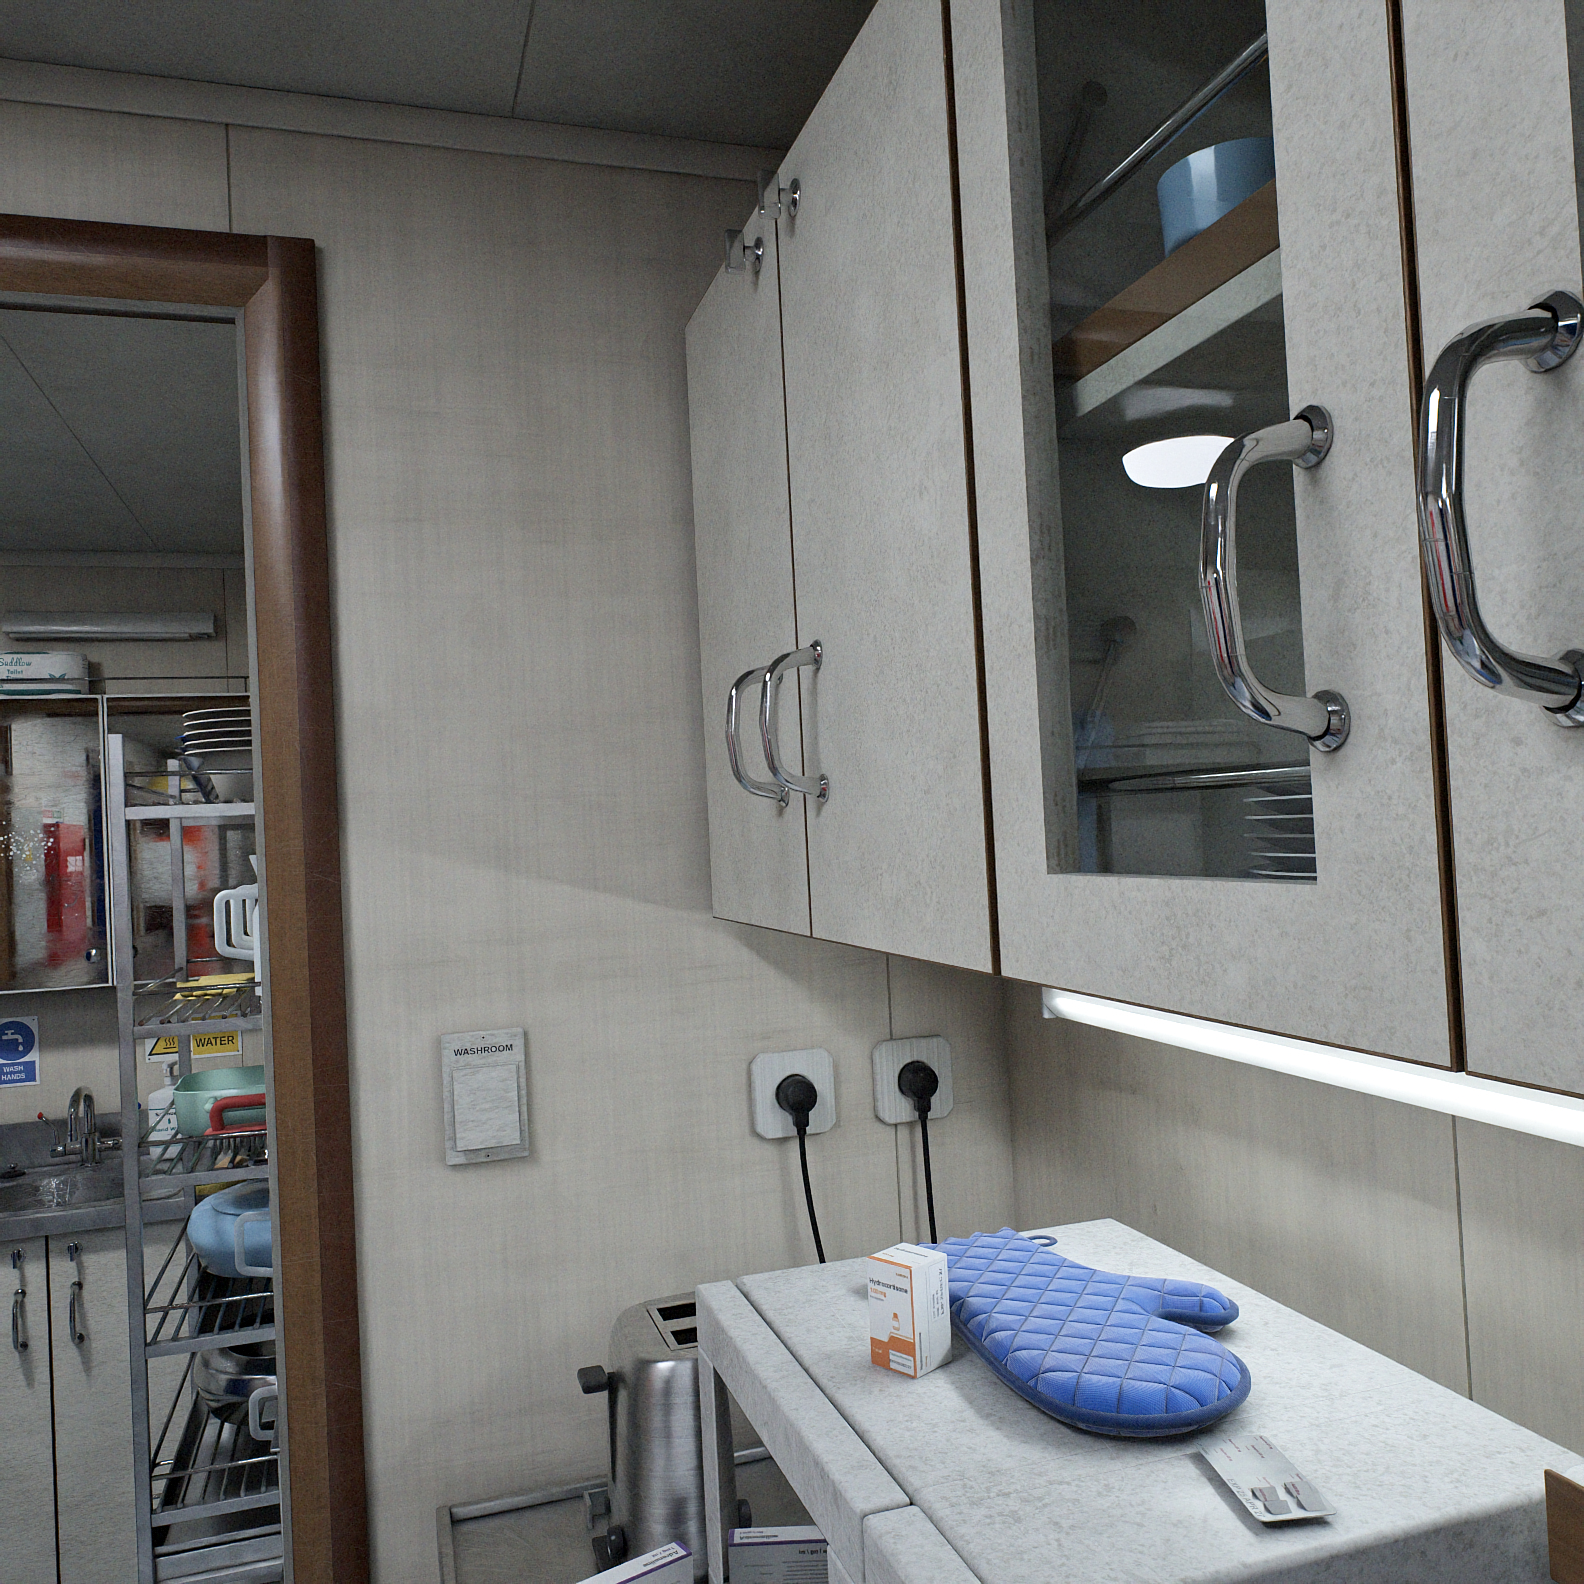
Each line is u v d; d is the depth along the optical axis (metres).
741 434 1.086
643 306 1.278
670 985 1.260
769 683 0.905
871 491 0.813
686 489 1.284
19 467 2.255
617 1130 1.239
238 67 1.140
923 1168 1.333
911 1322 0.776
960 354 0.686
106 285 1.126
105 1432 2.408
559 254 1.254
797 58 1.167
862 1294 0.920
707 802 1.248
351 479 1.188
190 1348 1.879
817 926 0.947
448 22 1.092
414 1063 1.185
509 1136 1.187
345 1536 1.140
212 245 1.146
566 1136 1.225
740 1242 1.272
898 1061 1.317
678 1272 1.252
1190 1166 1.060
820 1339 0.843
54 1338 2.389
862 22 1.119
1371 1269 0.868
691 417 1.247
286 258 1.165
